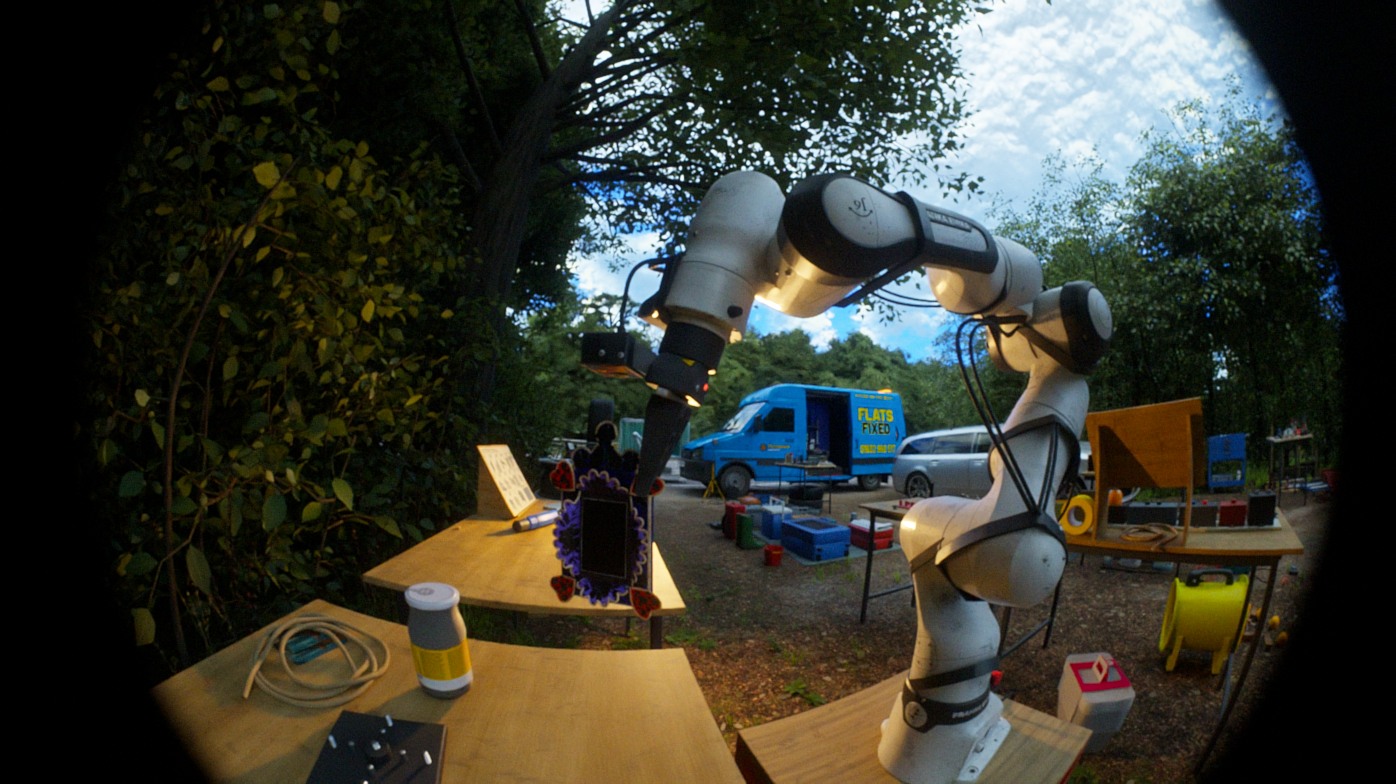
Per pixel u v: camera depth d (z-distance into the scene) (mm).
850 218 240
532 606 592
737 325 329
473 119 6525
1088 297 291
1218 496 1721
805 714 433
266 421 541
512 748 225
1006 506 288
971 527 309
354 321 992
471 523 1093
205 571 185
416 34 1716
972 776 209
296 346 713
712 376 37502
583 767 224
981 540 282
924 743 262
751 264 336
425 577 584
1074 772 310
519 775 190
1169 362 3518
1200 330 2472
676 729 305
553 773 206
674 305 319
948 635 304
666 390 293
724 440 7597
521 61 4348
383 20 1257
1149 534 571
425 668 260
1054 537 229
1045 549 225
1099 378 5071
